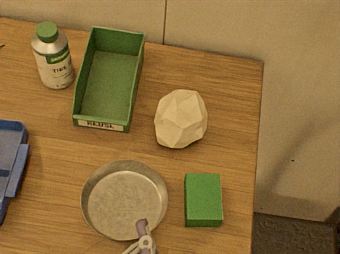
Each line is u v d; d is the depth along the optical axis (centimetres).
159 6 94.3
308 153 134.4
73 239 77.9
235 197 83.7
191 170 85.9
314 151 133.0
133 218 78.9
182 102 82.6
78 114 90.0
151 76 96.3
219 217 77.3
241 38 98.5
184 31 99.3
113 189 81.4
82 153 86.1
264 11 91.2
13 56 96.4
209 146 88.7
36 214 79.6
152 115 91.4
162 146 88.0
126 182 82.2
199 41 101.2
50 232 78.2
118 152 86.7
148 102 92.9
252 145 89.5
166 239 78.9
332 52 98.0
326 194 155.1
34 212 79.8
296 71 104.8
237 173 86.2
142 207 80.0
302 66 103.1
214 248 78.7
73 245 77.4
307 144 130.3
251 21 93.9
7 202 78.8
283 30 94.7
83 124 87.8
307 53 99.3
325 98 111.5
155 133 89.4
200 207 78.0
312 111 116.8
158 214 79.6
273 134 128.7
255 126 91.8
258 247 141.3
